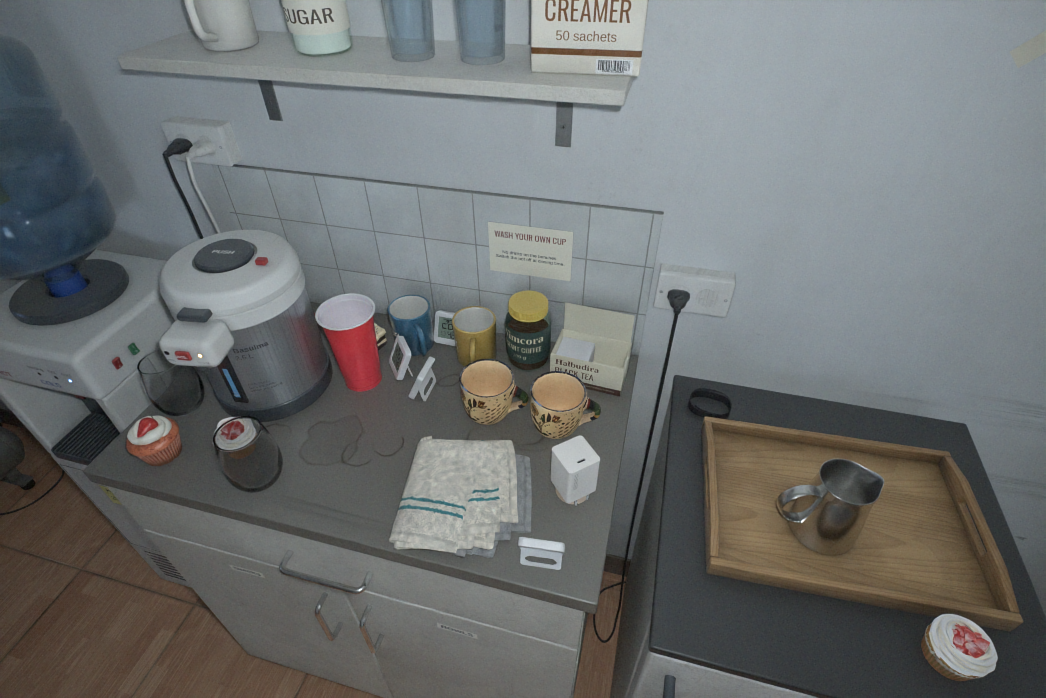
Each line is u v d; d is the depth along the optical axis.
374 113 0.920
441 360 1.088
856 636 0.693
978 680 0.655
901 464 0.871
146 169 1.129
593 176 0.890
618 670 1.230
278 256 0.871
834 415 0.959
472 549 0.781
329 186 1.023
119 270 1.124
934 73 0.690
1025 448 1.003
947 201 0.778
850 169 0.784
